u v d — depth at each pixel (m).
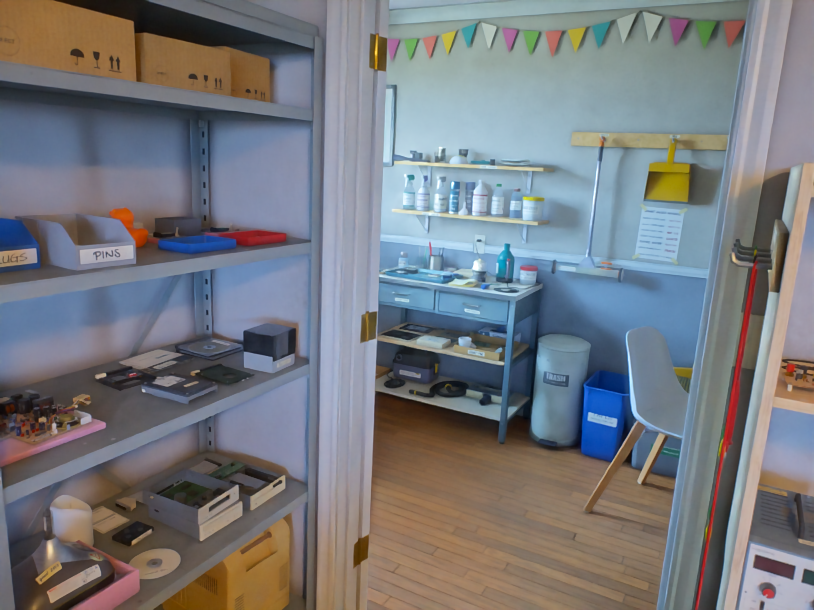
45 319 1.598
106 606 1.356
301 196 1.788
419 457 3.360
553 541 2.659
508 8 3.596
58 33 1.082
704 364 1.339
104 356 1.763
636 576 2.454
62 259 1.199
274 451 2.009
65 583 1.305
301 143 1.758
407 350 4.131
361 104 1.699
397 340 3.816
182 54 1.314
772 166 1.228
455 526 2.735
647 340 2.891
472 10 3.696
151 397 1.509
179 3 1.248
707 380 1.341
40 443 1.224
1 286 1.028
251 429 2.043
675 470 3.255
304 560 2.026
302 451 1.951
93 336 1.724
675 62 3.250
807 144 1.195
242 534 1.665
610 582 2.411
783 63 1.192
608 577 2.440
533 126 3.657
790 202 0.996
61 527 1.520
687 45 3.211
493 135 3.781
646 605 2.292
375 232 1.870
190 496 1.743
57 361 1.643
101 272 1.184
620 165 3.463
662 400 2.927
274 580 1.902
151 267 1.281
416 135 4.026
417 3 3.721
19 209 1.502
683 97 3.259
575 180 3.593
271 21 1.486
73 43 1.108
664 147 3.325
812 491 1.289
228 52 1.412
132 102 1.684
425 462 3.307
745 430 1.284
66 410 1.313
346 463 1.926
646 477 3.155
